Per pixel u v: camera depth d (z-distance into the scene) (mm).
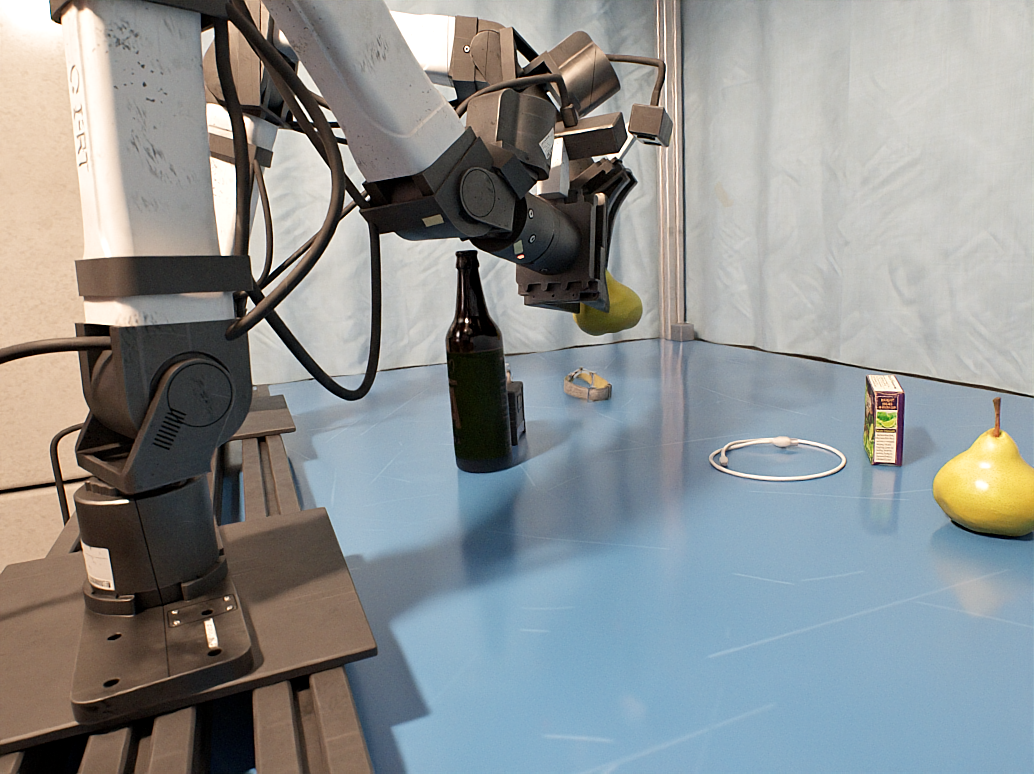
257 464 620
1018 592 408
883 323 1059
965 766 279
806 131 1166
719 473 647
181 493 338
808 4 1125
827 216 1154
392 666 373
